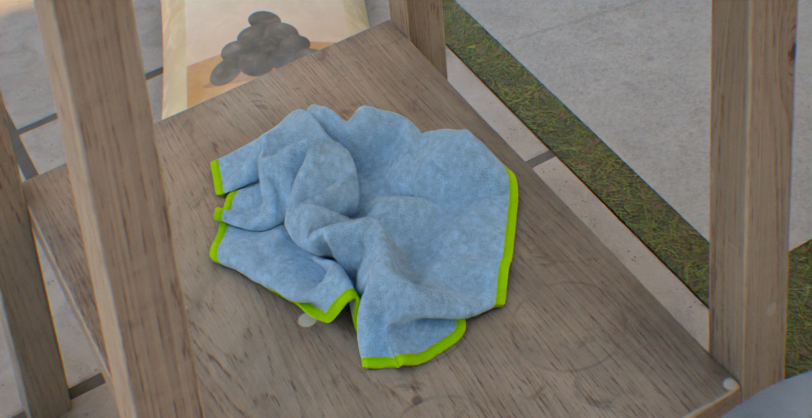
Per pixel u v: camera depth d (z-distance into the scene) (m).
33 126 1.769
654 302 1.131
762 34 0.944
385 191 1.263
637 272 1.455
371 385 1.101
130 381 0.806
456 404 1.077
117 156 0.753
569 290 1.152
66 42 0.718
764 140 0.980
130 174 0.761
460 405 1.076
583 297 1.144
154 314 0.798
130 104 0.747
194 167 1.326
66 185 1.329
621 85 1.685
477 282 1.163
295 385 1.111
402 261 1.192
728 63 0.968
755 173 0.987
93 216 0.760
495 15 1.823
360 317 1.122
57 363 1.380
